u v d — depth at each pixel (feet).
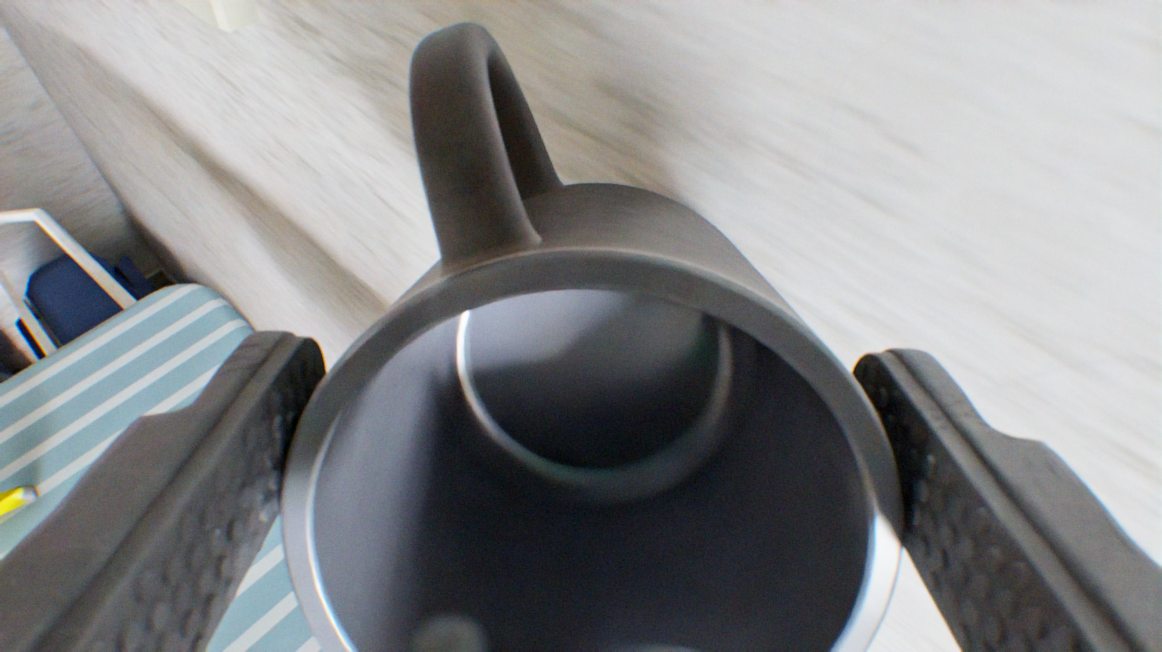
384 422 0.439
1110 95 0.339
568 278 0.287
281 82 1.136
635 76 0.564
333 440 0.325
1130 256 0.377
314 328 2.198
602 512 0.597
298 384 0.357
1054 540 0.242
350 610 0.359
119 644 0.213
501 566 0.501
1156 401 0.413
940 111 0.405
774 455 0.484
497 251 0.298
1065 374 0.447
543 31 0.611
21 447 1.121
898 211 0.465
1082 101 0.350
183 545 0.251
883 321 0.531
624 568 0.521
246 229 2.046
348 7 0.831
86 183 4.247
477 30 0.359
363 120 0.994
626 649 0.443
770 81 0.477
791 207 0.530
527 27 0.623
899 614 0.759
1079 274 0.403
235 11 1.007
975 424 0.305
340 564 0.361
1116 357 0.416
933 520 0.298
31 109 3.804
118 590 0.214
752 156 0.527
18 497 1.034
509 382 0.597
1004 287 0.442
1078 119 0.356
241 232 2.128
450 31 0.350
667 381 0.591
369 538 0.400
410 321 0.295
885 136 0.440
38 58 3.211
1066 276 0.409
